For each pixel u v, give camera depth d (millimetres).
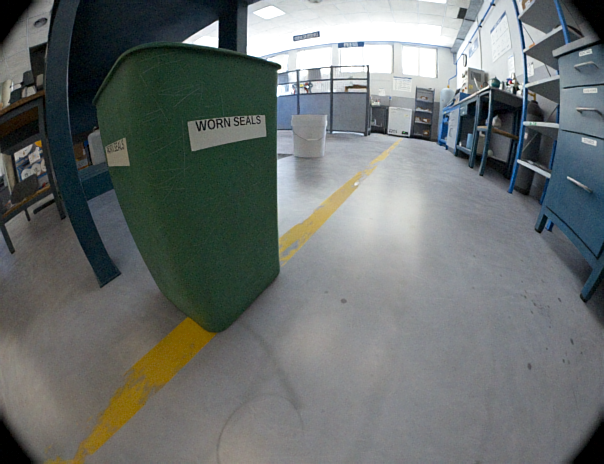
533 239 535
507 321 276
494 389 175
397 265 468
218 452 149
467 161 2295
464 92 2496
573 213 317
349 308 366
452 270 437
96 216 784
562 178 380
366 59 5108
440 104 4466
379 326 326
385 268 461
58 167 229
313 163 1460
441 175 1317
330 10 3061
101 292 359
